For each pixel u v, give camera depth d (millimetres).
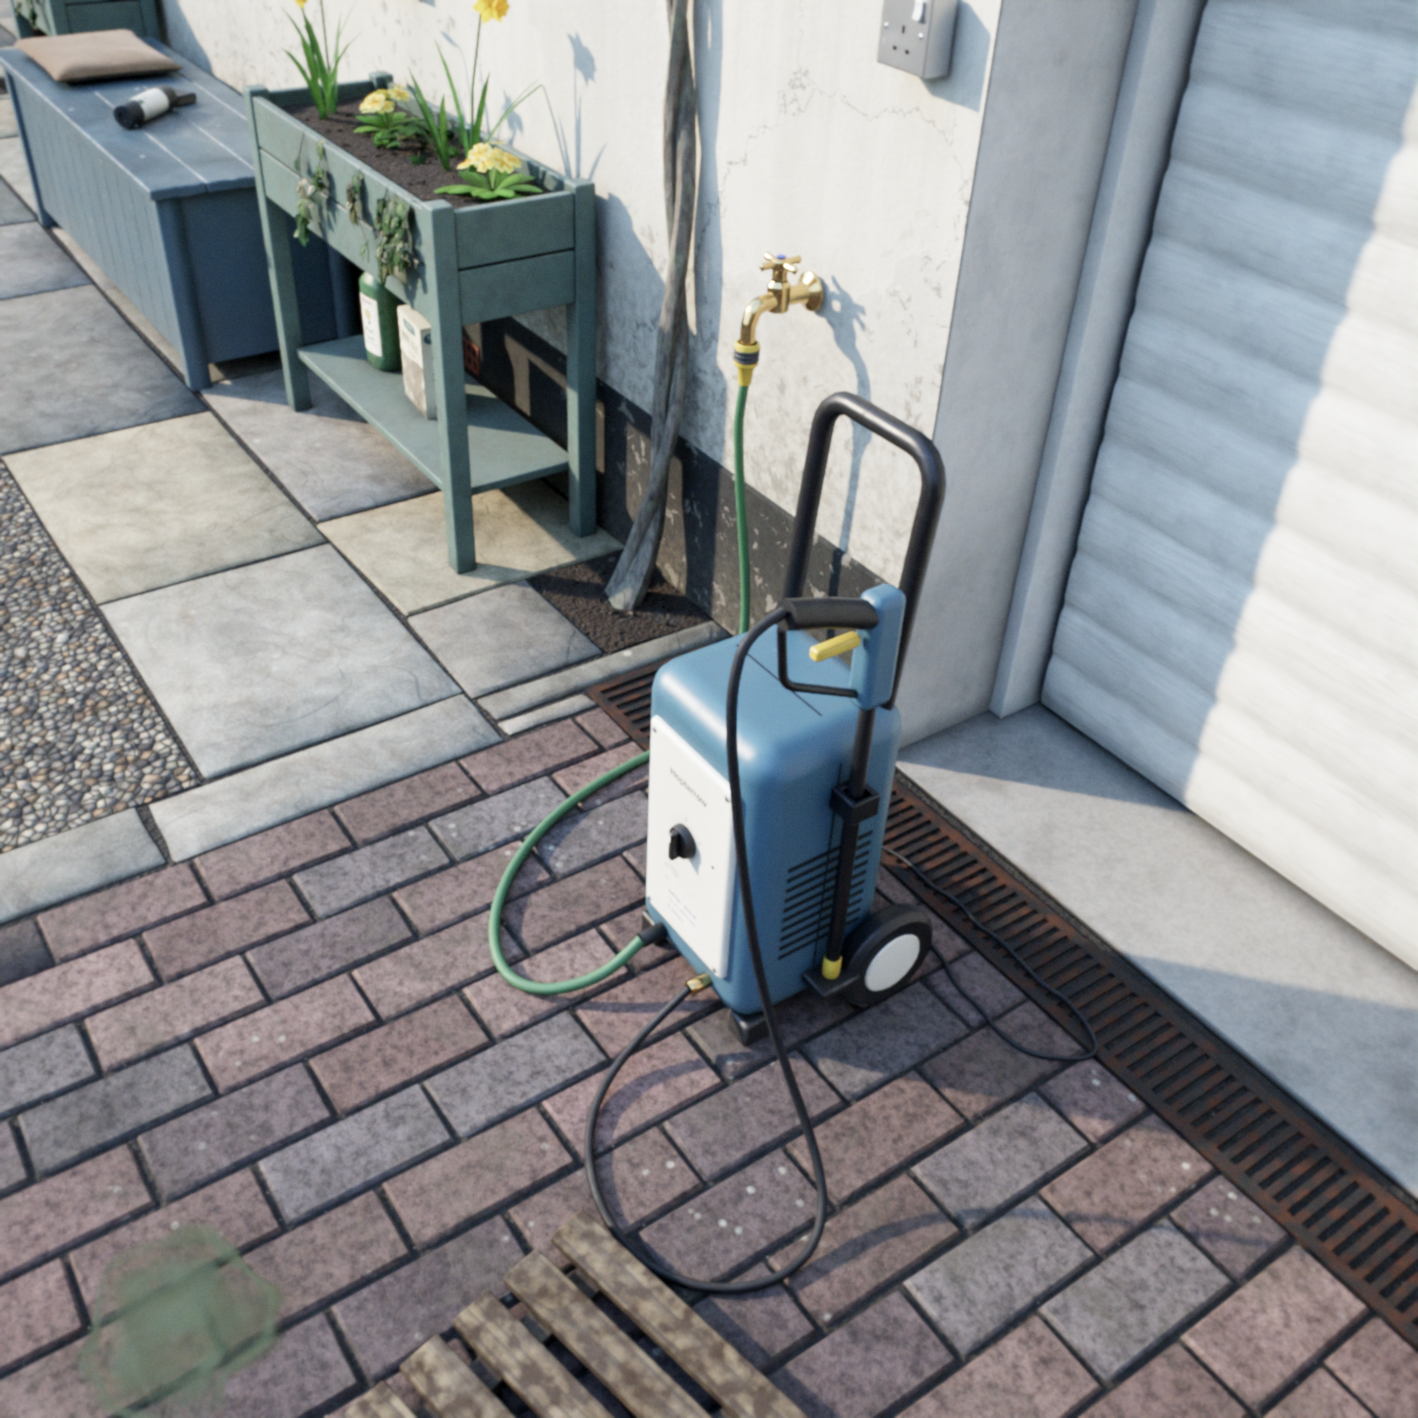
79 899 1907
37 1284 1462
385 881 1954
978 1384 1424
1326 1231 1588
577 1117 1657
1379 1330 1489
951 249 1745
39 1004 1753
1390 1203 1615
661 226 2256
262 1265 1490
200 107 3349
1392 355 1640
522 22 2407
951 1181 1610
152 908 1892
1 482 2782
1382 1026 1826
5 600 2465
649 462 2521
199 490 2794
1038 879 2016
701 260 2195
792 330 2061
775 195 1994
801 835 1570
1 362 3222
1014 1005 1833
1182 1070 1761
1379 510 1719
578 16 2260
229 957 1837
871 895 1739
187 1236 1513
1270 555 1867
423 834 2033
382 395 2838
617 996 1807
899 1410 1405
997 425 1953
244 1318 1444
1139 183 1813
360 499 2795
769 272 2063
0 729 2183
